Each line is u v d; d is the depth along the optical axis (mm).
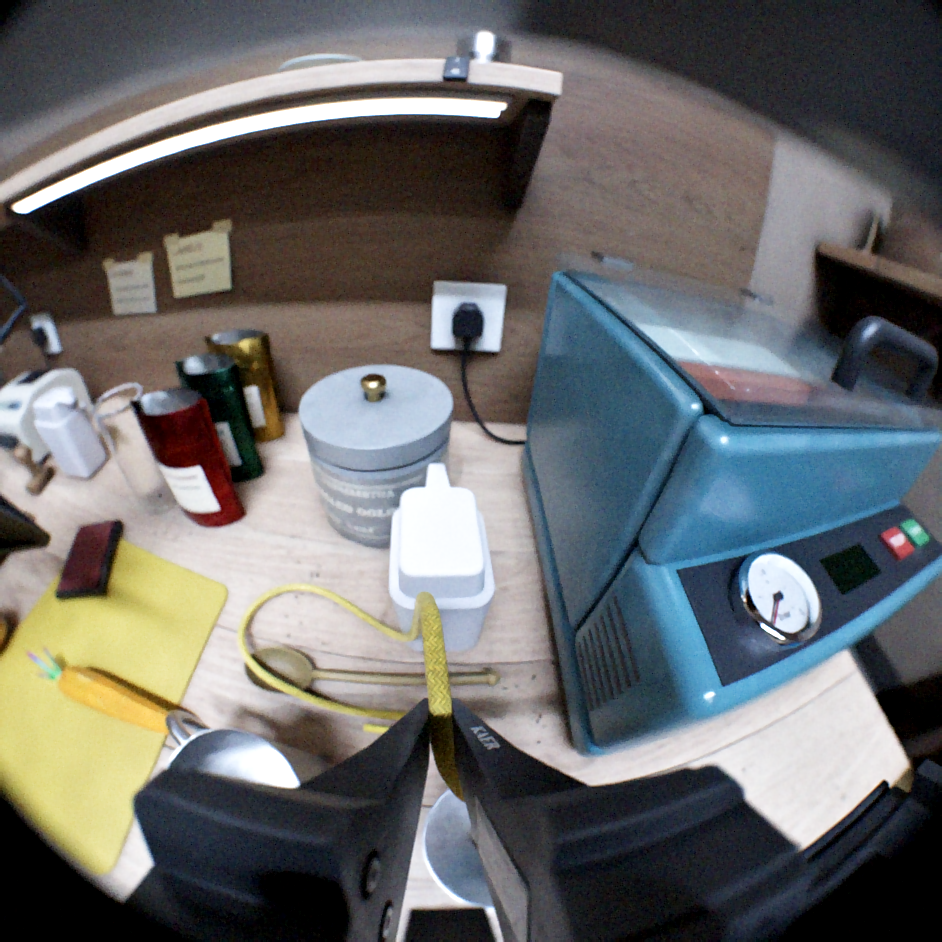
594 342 219
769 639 92
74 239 286
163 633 191
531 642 258
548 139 335
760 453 106
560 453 280
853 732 122
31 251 287
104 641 158
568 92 302
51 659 112
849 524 146
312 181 344
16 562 166
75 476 301
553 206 380
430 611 105
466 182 362
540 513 330
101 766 79
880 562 116
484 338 455
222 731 102
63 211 250
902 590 97
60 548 210
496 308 435
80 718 97
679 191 363
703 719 82
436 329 445
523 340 469
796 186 356
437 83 194
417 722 67
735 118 299
